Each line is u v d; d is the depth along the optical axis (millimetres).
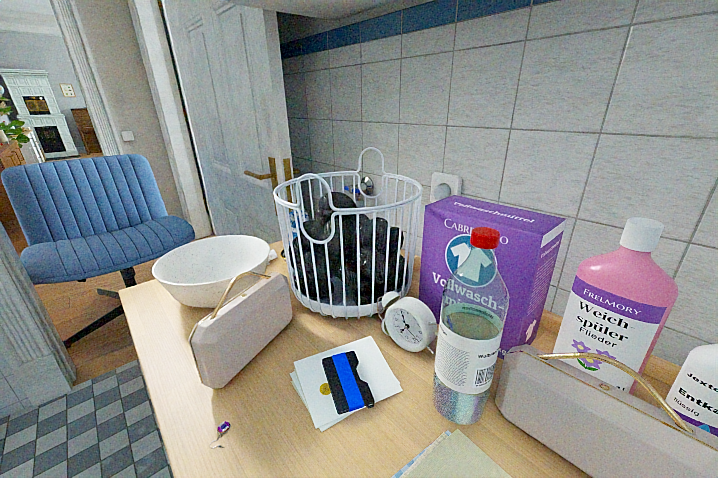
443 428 431
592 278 427
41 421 1452
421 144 806
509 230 466
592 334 443
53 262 1685
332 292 690
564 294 644
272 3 750
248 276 650
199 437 427
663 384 490
